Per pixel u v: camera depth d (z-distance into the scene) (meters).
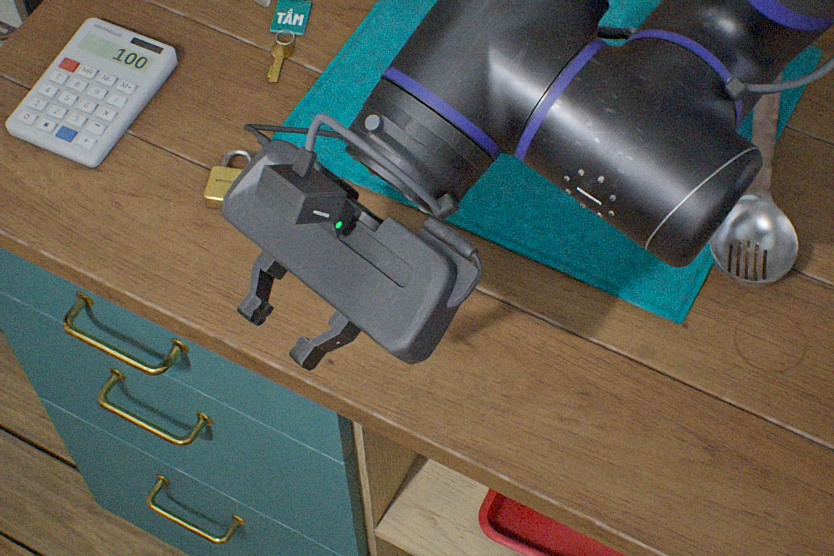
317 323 1.182
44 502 2.109
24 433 2.174
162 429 1.446
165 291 1.202
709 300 1.190
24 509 2.103
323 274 0.929
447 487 1.558
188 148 1.289
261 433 1.406
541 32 0.900
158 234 1.236
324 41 1.361
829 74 1.330
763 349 1.163
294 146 0.963
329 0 1.392
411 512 1.542
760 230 1.221
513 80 0.896
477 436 1.121
